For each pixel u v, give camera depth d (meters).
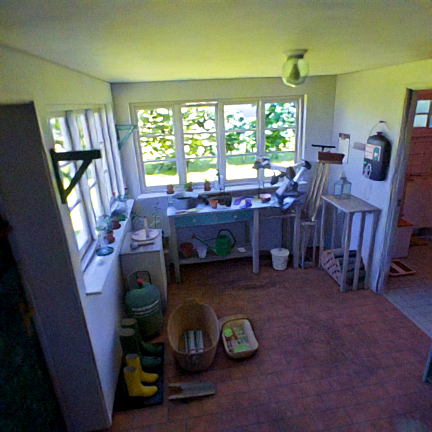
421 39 1.394
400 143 2.609
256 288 3.314
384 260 2.999
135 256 2.722
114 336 2.315
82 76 2.119
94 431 1.932
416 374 2.225
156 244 2.827
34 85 1.335
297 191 3.618
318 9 0.839
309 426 1.906
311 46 1.448
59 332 1.661
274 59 1.864
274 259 3.624
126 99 3.197
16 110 1.278
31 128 1.310
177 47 1.310
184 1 0.720
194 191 3.621
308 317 2.844
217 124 3.543
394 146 2.676
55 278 1.555
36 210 1.427
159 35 1.064
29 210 1.422
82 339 1.699
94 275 1.916
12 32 0.926
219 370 2.327
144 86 3.184
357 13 0.899
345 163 3.464
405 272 3.428
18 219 1.428
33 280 1.539
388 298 3.059
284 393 2.125
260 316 2.885
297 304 3.029
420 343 2.497
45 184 1.396
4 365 1.324
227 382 2.226
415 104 2.513
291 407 2.027
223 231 3.886
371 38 1.312
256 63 2.027
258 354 2.457
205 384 2.189
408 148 2.637
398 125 2.588
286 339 2.597
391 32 1.203
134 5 0.731
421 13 0.933
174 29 0.988
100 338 1.952
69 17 0.802
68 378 1.771
